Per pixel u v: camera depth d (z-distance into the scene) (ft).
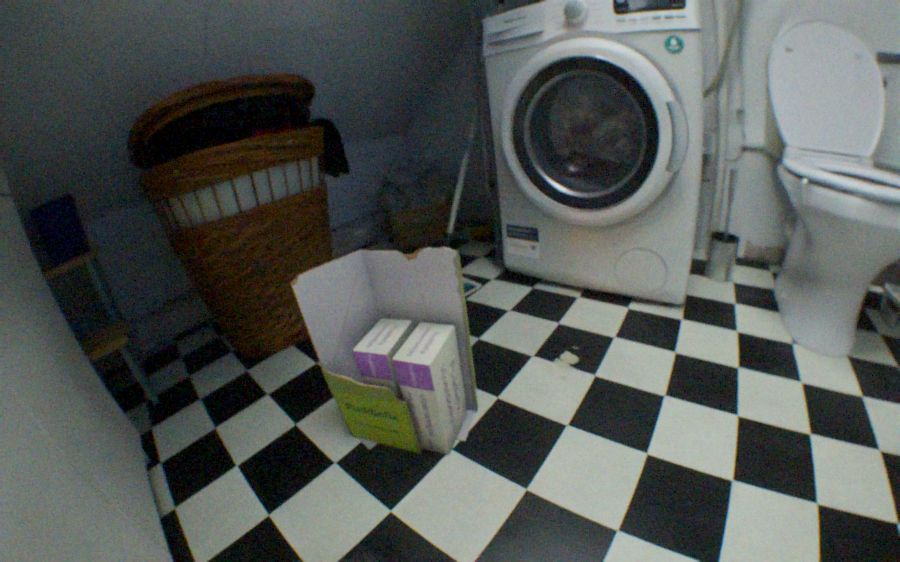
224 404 2.390
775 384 1.708
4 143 1.366
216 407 2.357
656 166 2.229
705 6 2.548
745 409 1.628
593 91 3.286
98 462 0.962
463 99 5.147
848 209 1.274
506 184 3.343
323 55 3.334
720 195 3.214
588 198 2.762
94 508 0.723
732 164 3.130
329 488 1.681
